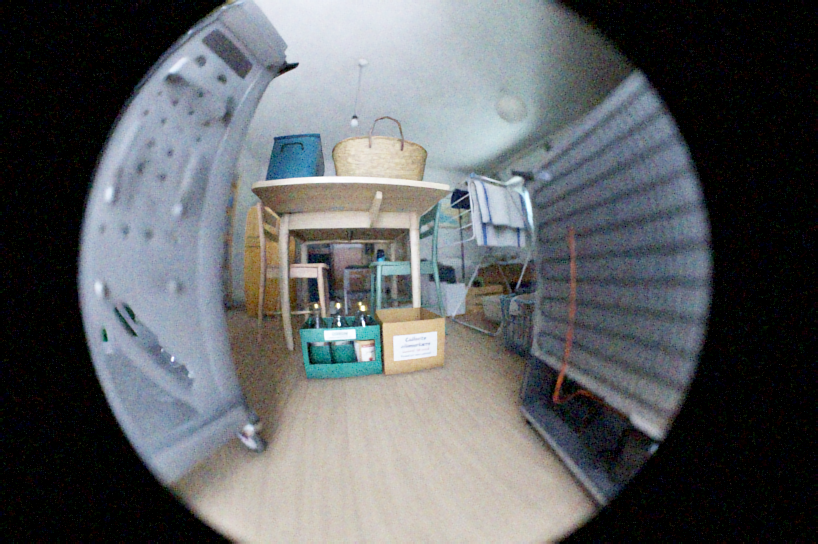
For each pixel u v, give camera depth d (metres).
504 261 2.923
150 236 0.232
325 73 1.349
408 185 0.702
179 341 0.149
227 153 0.227
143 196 0.083
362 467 0.251
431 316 0.863
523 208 1.115
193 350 0.172
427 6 0.501
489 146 2.885
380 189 0.731
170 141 0.099
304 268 0.996
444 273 2.389
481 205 1.017
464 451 0.280
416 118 2.332
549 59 0.715
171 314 0.144
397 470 0.246
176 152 0.120
